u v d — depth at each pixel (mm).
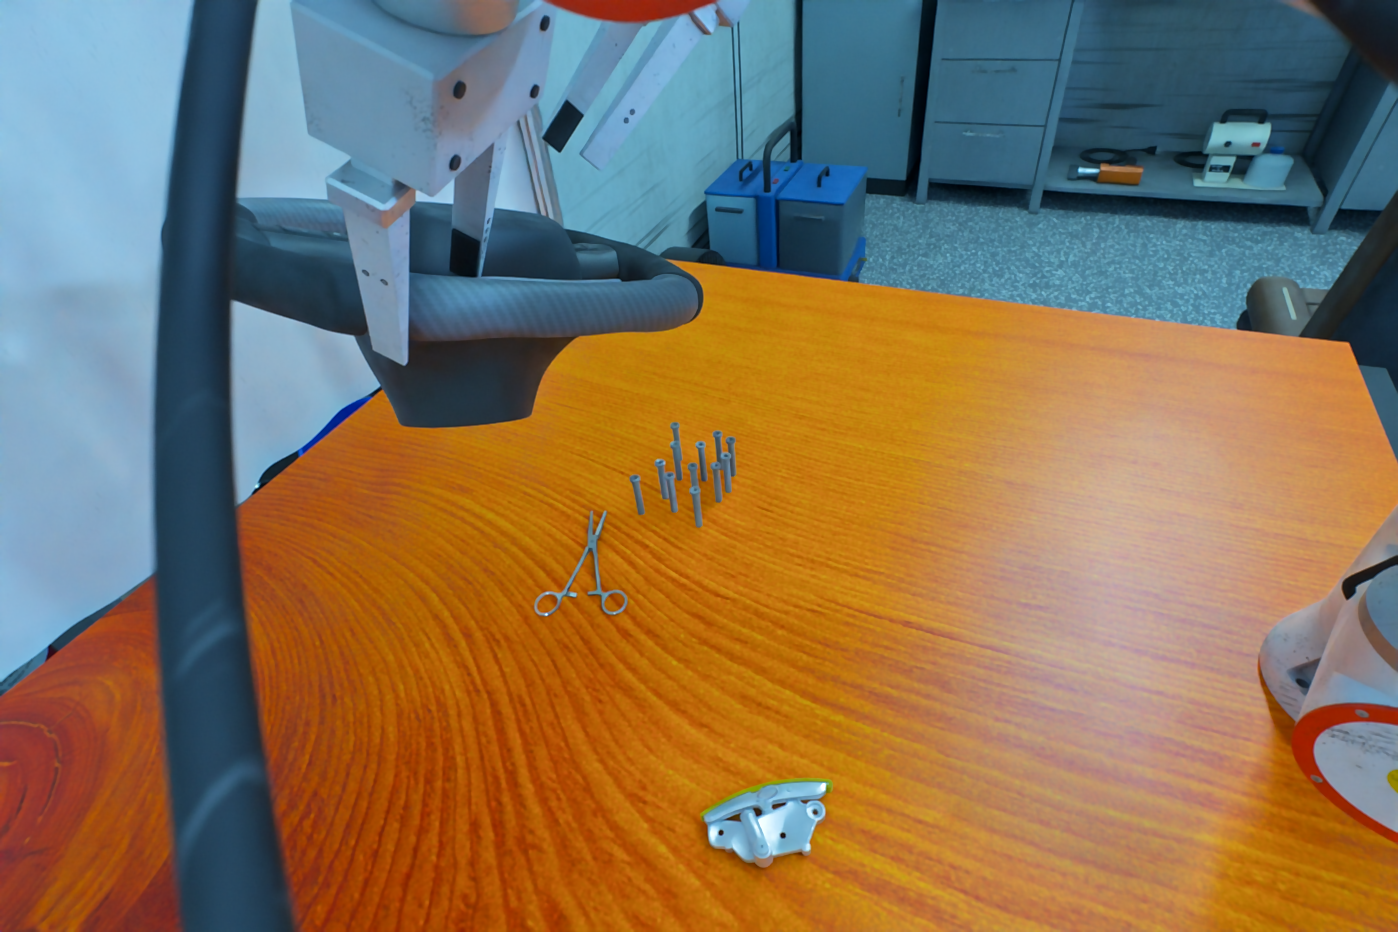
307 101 262
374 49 237
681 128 2409
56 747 707
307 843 613
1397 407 907
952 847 566
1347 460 842
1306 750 473
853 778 613
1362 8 72
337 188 275
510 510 901
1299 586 719
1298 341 1022
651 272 573
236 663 70
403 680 727
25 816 658
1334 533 765
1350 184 2672
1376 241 1125
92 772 683
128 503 836
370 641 767
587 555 833
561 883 571
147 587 857
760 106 3018
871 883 552
